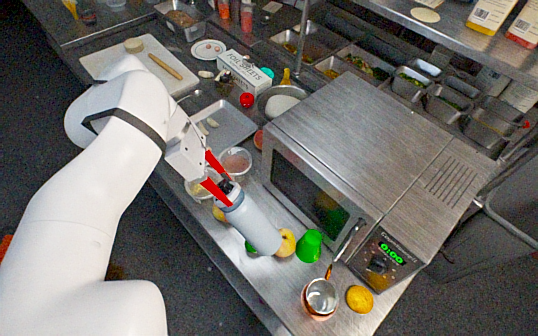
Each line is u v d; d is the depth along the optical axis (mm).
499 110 1242
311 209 909
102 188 295
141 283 255
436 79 1295
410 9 932
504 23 908
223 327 1561
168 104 385
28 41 3039
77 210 273
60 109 2470
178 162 495
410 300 1684
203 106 1289
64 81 2686
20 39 3055
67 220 264
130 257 1760
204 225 957
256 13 1801
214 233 943
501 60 781
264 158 915
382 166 748
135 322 225
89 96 366
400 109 880
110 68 420
